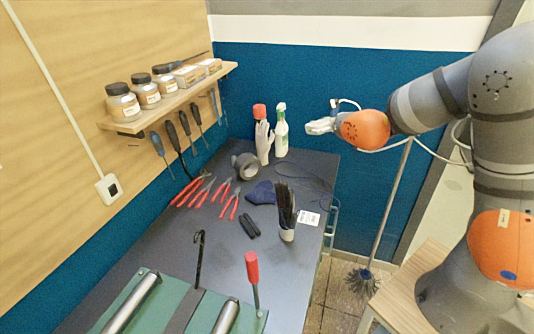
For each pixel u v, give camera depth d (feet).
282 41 3.744
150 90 2.473
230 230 3.120
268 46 3.848
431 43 3.188
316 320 4.938
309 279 2.591
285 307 2.377
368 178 4.576
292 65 3.893
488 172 1.848
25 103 1.861
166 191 3.573
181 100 2.801
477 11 2.901
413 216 4.672
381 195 4.689
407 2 3.043
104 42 2.329
